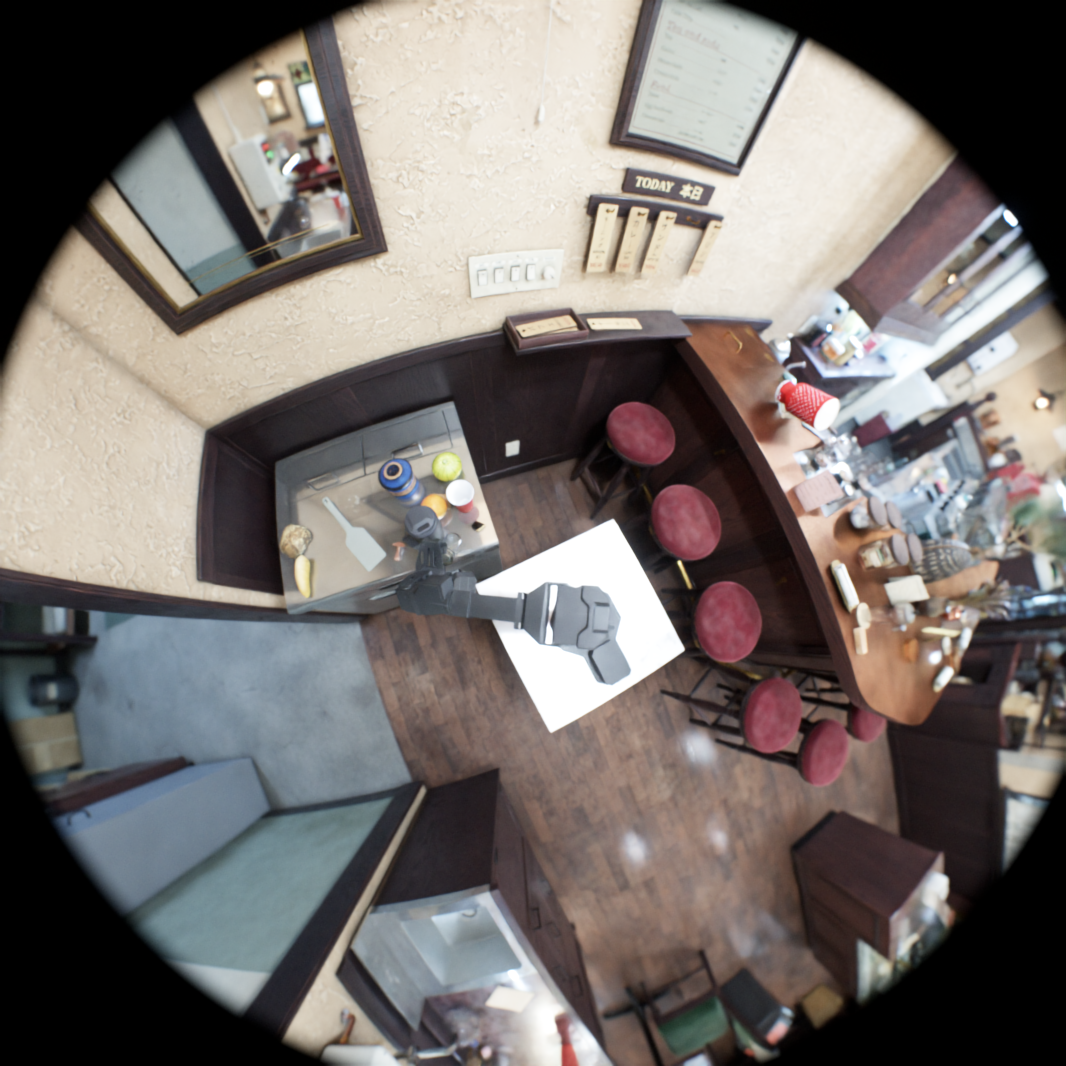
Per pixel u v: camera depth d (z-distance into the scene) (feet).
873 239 2.063
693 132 1.155
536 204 1.629
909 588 2.298
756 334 3.482
